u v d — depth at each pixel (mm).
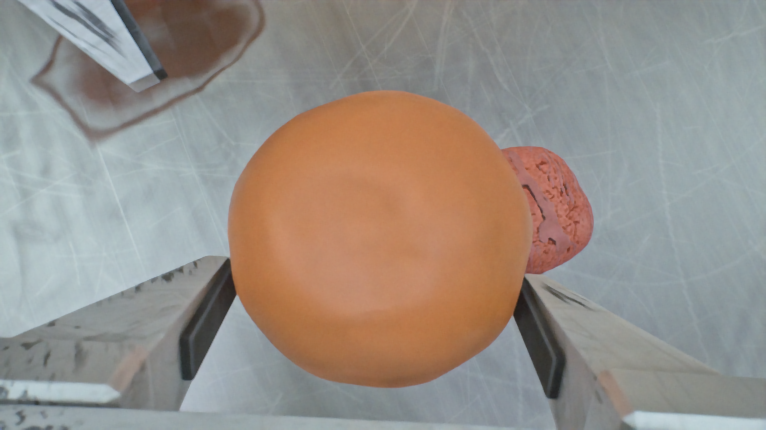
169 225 254
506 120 285
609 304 276
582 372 90
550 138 287
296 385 250
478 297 97
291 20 279
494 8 295
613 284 278
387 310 95
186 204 257
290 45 276
